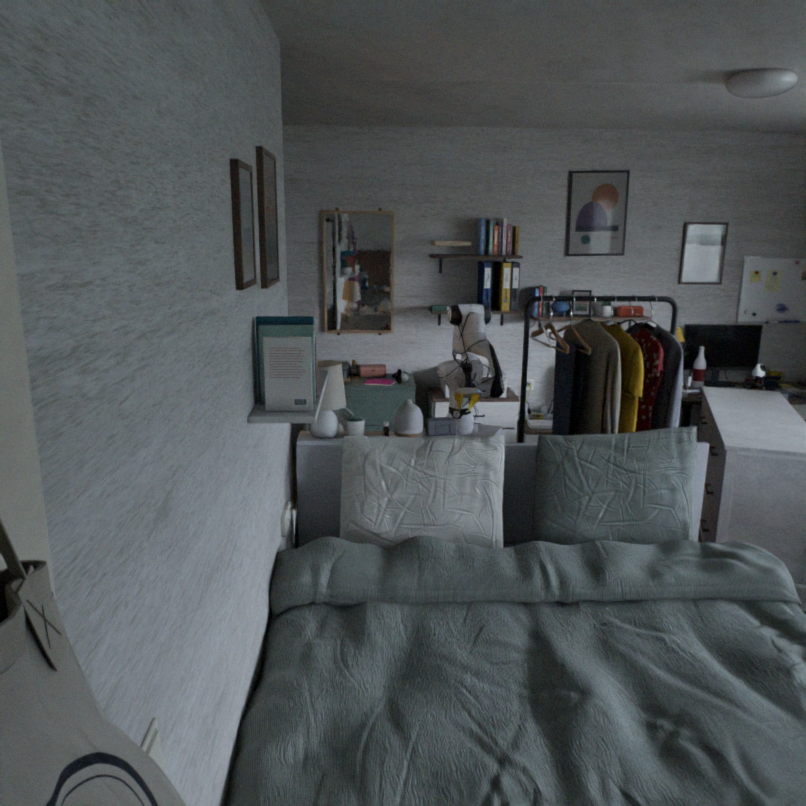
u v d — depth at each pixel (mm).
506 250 4725
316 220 4795
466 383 3247
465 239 4861
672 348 2985
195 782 1310
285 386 1903
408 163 4728
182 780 1219
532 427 4834
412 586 2249
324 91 3488
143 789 571
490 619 2174
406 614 2192
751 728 1694
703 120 4324
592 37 2471
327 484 2872
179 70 1210
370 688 1860
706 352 4993
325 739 1677
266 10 2190
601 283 4967
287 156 4690
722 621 2173
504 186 4786
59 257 740
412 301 4950
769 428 3572
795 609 2266
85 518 806
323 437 2838
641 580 2288
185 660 1241
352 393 4650
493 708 1776
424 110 4030
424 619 2168
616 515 2704
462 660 1962
